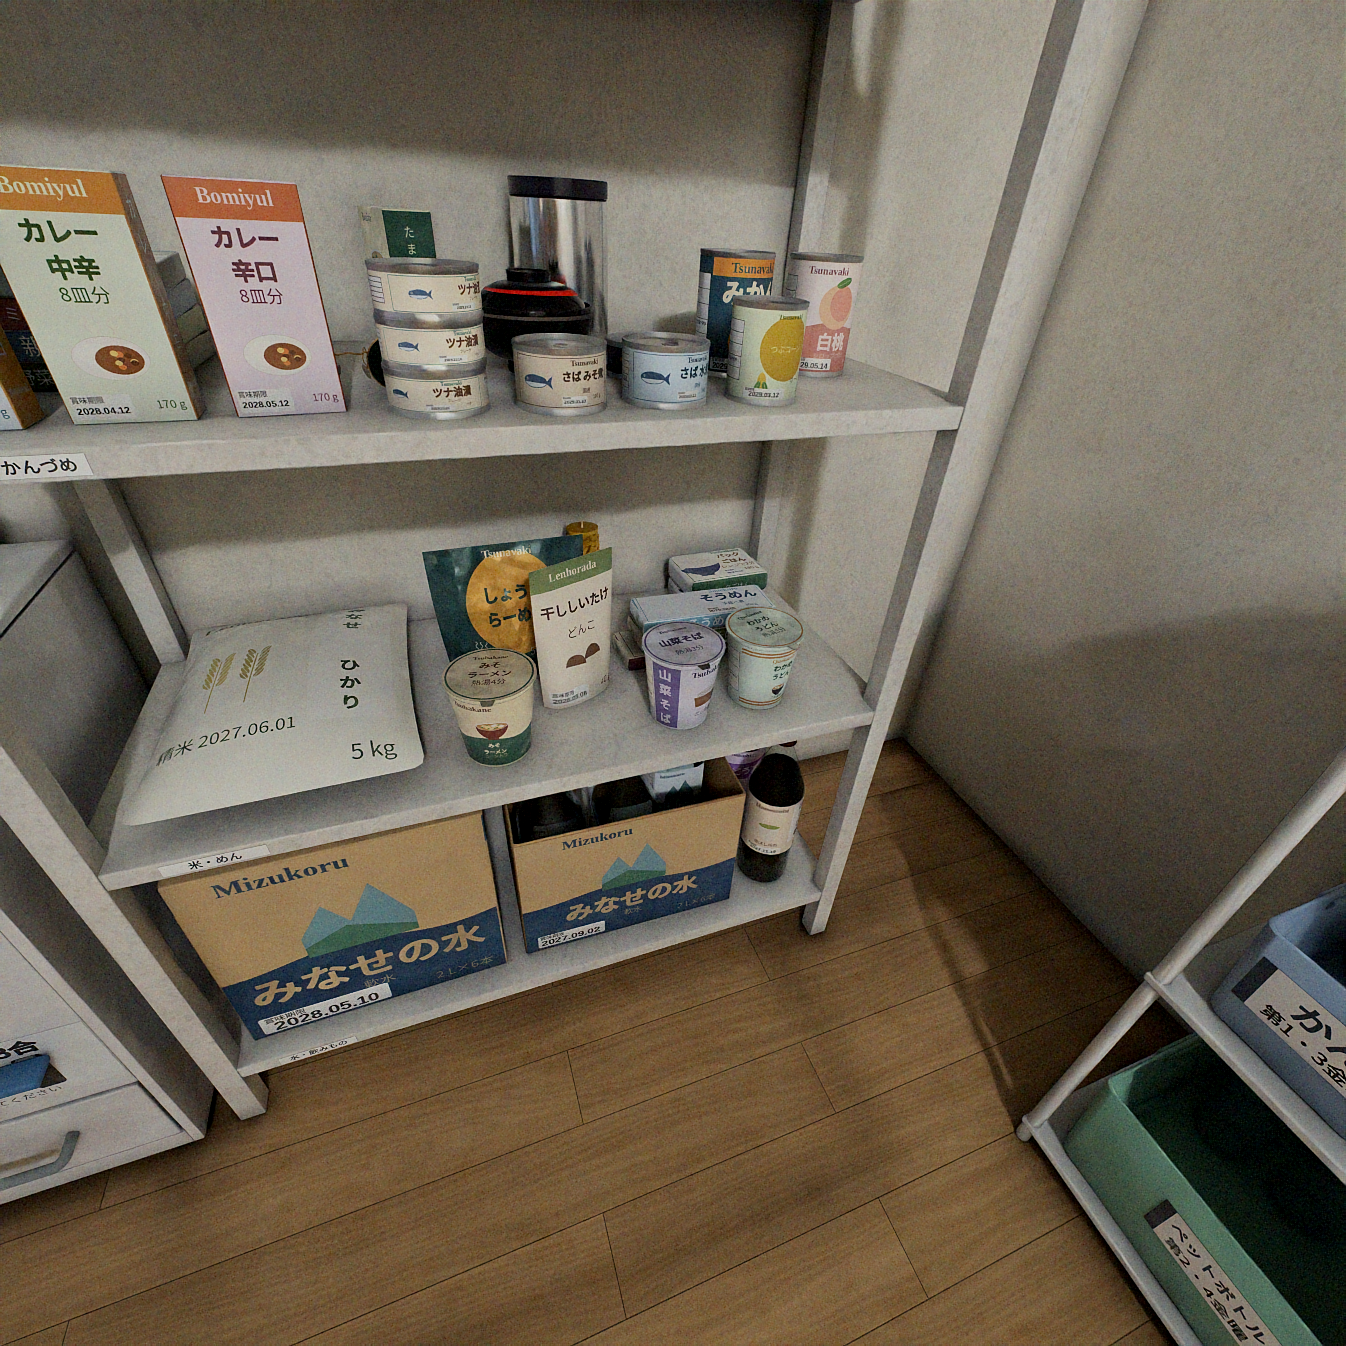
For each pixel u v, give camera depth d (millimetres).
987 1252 853
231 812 710
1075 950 1219
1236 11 828
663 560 1155
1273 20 796
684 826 971
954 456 706
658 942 1053
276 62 666
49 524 818
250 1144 910
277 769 690
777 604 1150
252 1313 774
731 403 639
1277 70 800
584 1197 880
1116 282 1018
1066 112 545
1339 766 535
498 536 1026
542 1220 858
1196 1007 694
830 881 1130
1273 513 875
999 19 866
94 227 430
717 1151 930
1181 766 1043
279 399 523
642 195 839
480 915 923
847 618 1392
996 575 1330
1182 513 982
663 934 1063
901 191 945
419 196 764
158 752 707
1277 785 922
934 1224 874
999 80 908
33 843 592
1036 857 1349
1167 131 921
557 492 1019
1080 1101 963
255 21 646
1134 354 1010
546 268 733
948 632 1485
